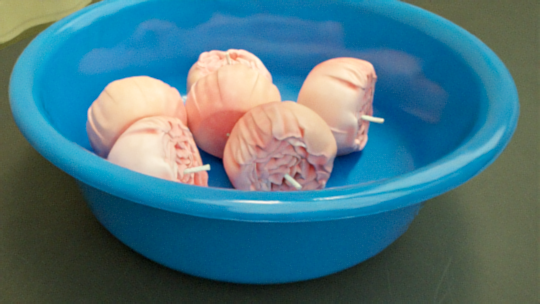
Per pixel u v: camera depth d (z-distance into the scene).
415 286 0.327
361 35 0.462
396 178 0.236
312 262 0.290
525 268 0.337
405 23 0.422
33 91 0.327
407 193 0.230
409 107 0.422
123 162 0.325
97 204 0.320
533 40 0.641
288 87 0.525
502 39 0.646
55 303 0.324
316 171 0.362
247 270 0.294
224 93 0.386
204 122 0.398
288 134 0.338
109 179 0.244
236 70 0.397
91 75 0.447
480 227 0.369
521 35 0.655
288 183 0.366
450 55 0.375
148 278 0.339
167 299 0.324
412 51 0.418
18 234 0.377
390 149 0.434
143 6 0.478
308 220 0.225
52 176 0.435
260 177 0.358
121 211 0.297
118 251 0.360
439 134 0.371
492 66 0.330
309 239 0.271
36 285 0.337
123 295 0.328
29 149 0.470
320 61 0.500
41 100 0.331
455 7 0.746
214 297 0.324
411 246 0.356
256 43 0.520
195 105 0.401
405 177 0.236
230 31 0.516
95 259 0.354
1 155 0.463
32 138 0.279
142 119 0.350
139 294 0.328
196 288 0.331
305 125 0.342
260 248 0.275
